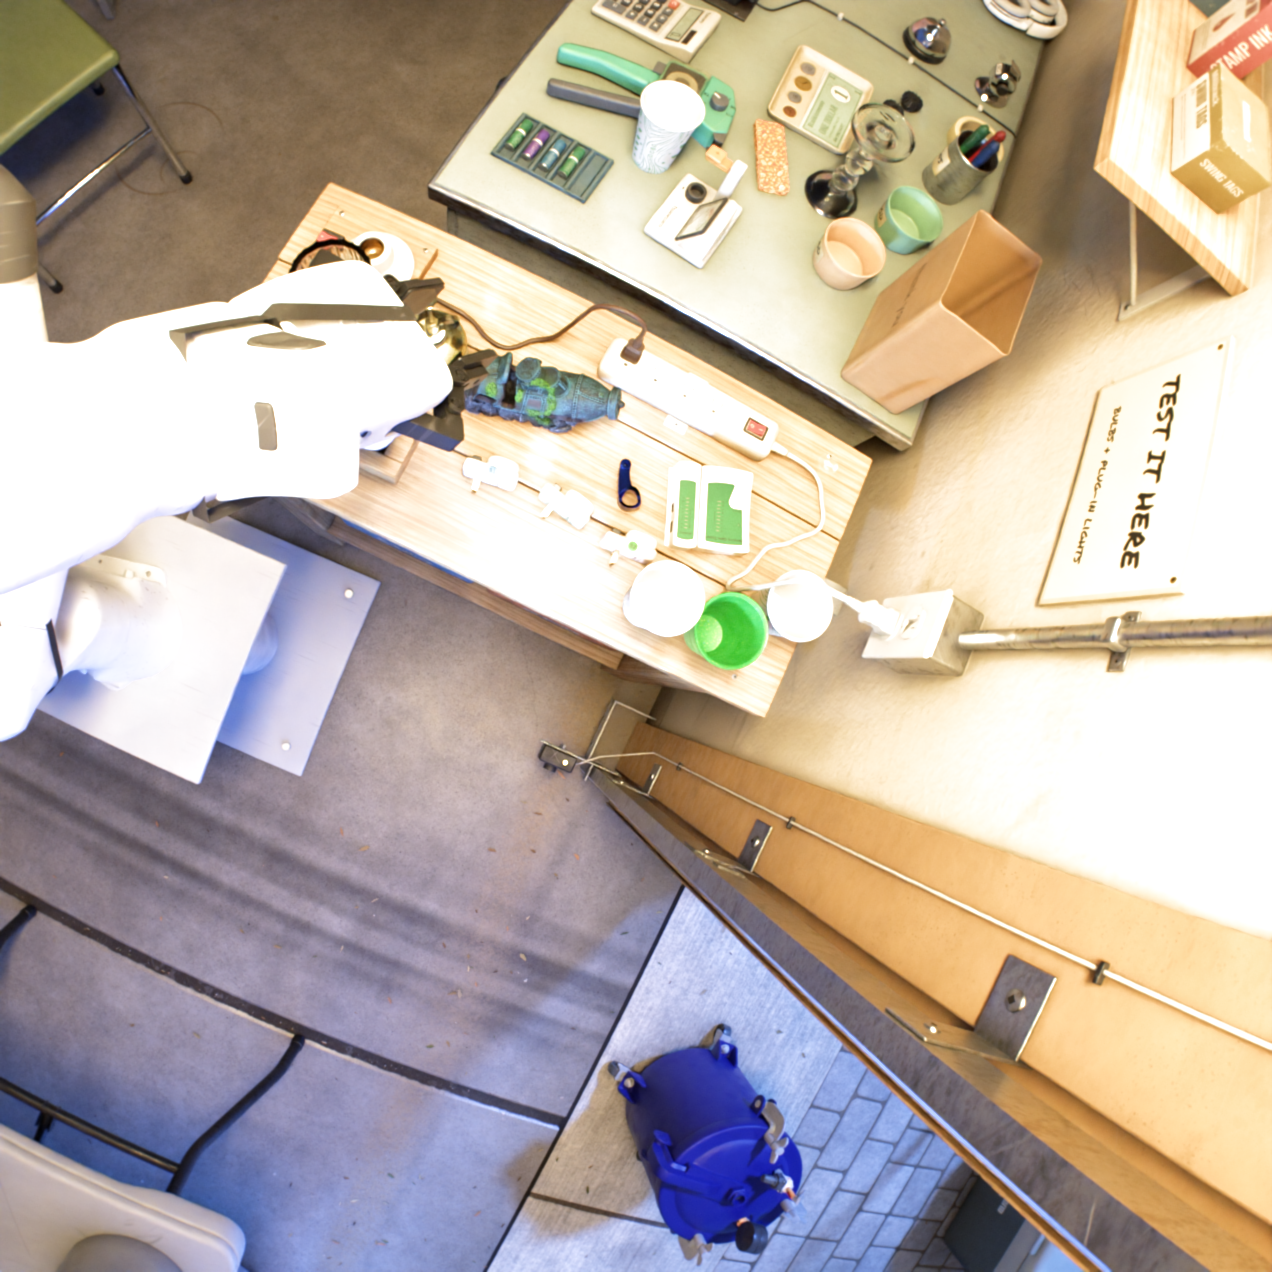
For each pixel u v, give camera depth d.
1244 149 0.394
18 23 0.941
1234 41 0.410
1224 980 0.289
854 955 0.605
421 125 1.549
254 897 1.460
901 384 0.865
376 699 1.524
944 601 0.647
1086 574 0.539
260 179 1.470
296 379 0.268
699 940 1.661
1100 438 0.582
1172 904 0.355
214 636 0.960
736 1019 1.679
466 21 1.571
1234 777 0.352
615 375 0.852
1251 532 0.400
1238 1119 0.246
